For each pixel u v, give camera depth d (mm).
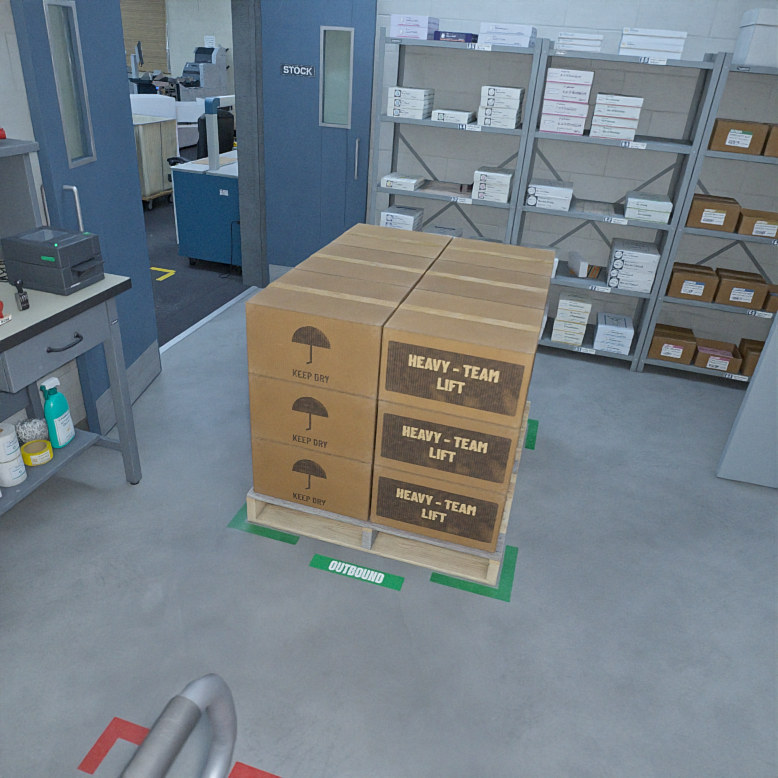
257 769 1684
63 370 2925
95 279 2229
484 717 1862
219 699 594
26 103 2437
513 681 1976
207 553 2376
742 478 2993
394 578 2327
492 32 3400
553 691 1953
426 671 1988
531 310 2206
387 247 2765
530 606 2251
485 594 2287
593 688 1971
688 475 3034
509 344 1937
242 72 4183
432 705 1886
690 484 2970
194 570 2297
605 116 3431
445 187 4079
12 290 2137
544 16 3675
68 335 2106
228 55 11245
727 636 2184
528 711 1888
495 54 3839
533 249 2894
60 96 2348
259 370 2211
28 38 2134
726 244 3942
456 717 1856
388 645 2066
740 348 3965
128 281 2307
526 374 1925
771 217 3628
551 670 2020
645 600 2309
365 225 3071
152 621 2086
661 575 2428
